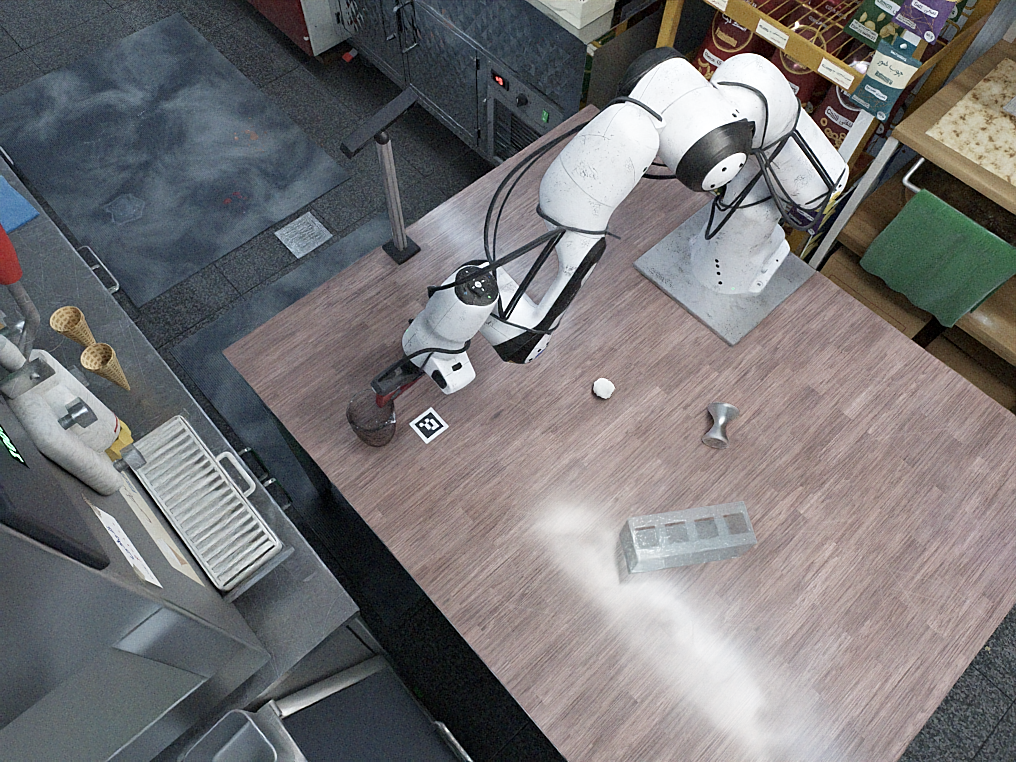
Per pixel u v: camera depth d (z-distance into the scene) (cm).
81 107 288.0
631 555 127.5
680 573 126.2
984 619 123.4
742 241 139.6
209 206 265.9
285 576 118.0
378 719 129.6
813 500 132.7
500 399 141.3
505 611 122.8
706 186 99.5
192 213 264.3
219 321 243.1
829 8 185.9
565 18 186.8
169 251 256.2
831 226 209.2
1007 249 159.6
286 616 115.1
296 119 287.4
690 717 115.7
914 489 134.0
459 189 271.9
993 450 137.8
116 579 64.0
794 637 121.6
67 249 147.7
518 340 113.3
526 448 136.6
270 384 142.2
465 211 163.0
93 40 306.6
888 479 134.8
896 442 138.3
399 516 130.2
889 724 115.7
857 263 207.9
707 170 96.5
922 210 168.2
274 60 302.8
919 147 165.2
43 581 56.4
